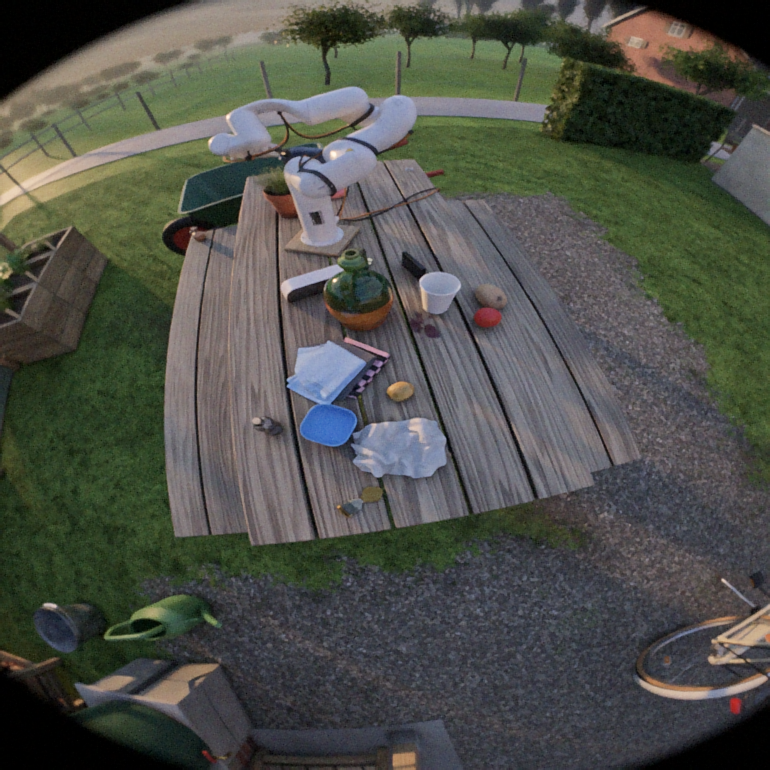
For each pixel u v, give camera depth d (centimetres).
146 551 115.2
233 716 73.4
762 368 166.4
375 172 114.2
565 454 68.0
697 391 157.2
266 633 103.5
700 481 135.6
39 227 221.8
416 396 72.9
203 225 164.0
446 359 77.0
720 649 70.0
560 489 64.7
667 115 239.6
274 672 94.6
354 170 62.7
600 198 234.9
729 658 64.6
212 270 126.5
